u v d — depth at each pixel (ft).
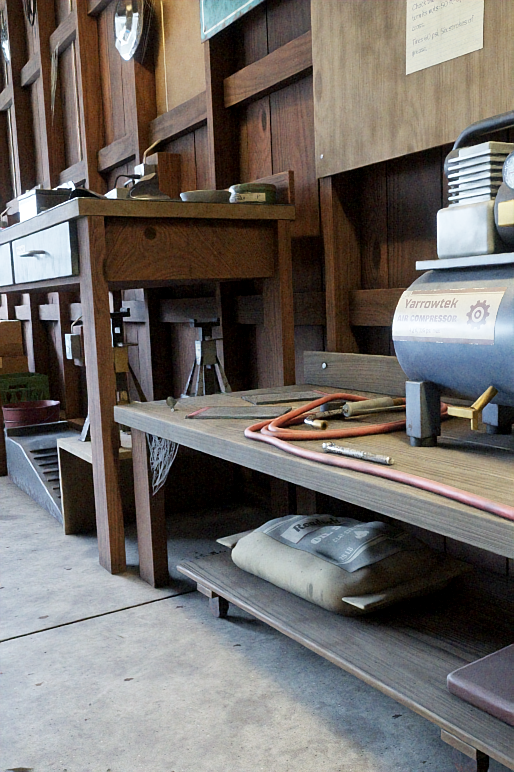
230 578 4.947
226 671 4.319
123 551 5.967
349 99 5.712
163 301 9.527
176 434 4.714
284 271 6.528
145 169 8.939
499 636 3.970
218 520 7.271
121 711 3.941
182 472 7.580
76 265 5.880
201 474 7.696
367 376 5.811
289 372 6.647
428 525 2.801
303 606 4.454
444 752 3.480
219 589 4.775
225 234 6.291
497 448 3.614
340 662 3.783
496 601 4.414
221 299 7.895
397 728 3.687
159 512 5.577
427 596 4.527
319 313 6.642
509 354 3.116
